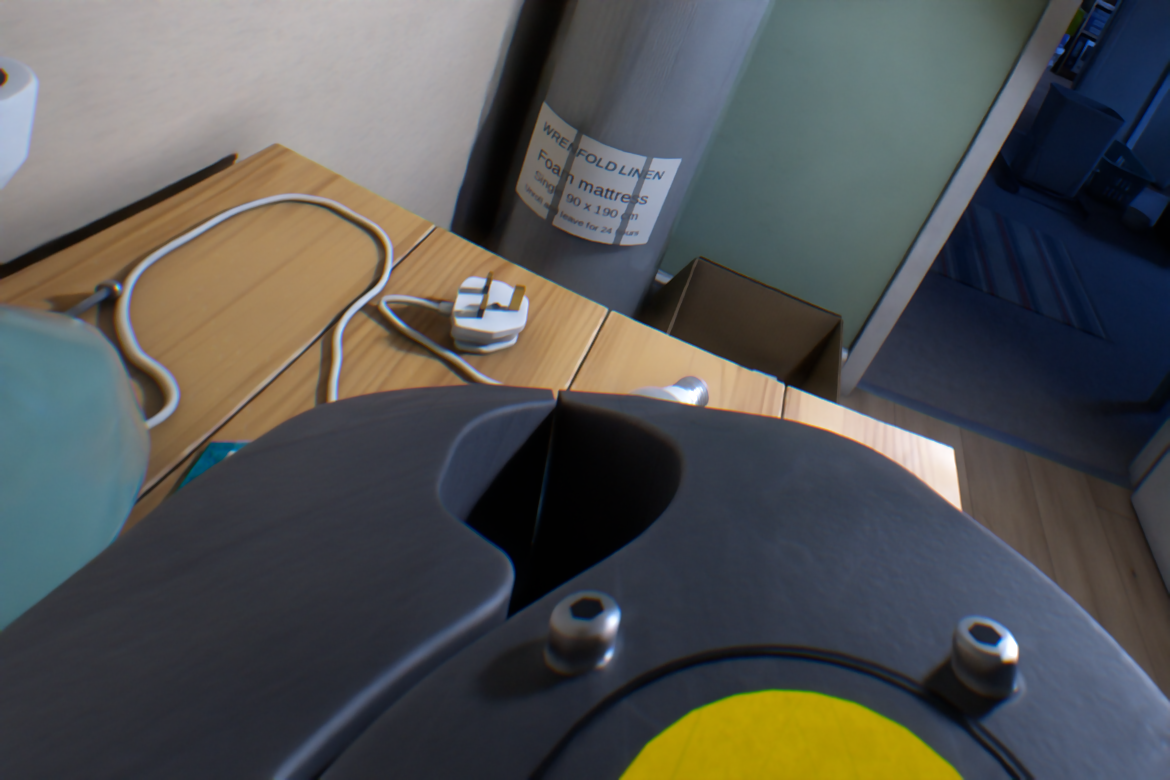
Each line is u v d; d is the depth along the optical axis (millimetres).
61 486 233
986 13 1320
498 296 471
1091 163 3230
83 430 238
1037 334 2128
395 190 850
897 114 1381
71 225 413
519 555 77
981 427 1627
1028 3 1309
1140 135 3976
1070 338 2183
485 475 67
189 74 447
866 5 1332
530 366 457
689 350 538
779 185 1436
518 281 523
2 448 219
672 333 1451
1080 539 1416
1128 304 2579
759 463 62
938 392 1691
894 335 1840
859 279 1479
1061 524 1434
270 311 404
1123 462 1708
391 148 794
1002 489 1464
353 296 440
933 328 1942
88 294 371
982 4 1316
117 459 256
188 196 449
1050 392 1870
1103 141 3192
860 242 1457
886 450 524
